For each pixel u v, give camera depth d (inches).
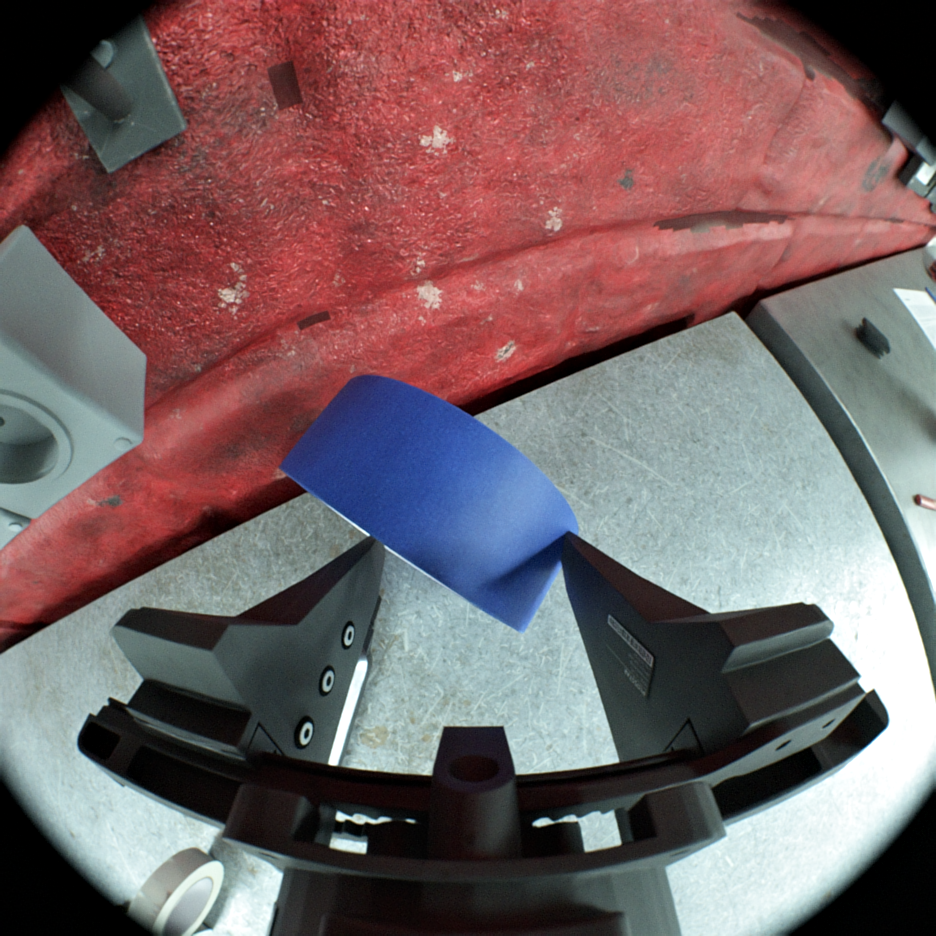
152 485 6.86
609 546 8.07
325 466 3.94
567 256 7.29
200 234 3.33
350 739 6.42
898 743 4.98
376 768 6.19
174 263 3.44
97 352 2.87
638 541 8.10
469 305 7.08
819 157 5.79
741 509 8.33
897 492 8.39
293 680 2.56
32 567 5.59
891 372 10.70
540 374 10.99
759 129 4.70
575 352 11.16
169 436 5.90
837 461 8.88
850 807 4.52
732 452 8.94
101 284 2.92
